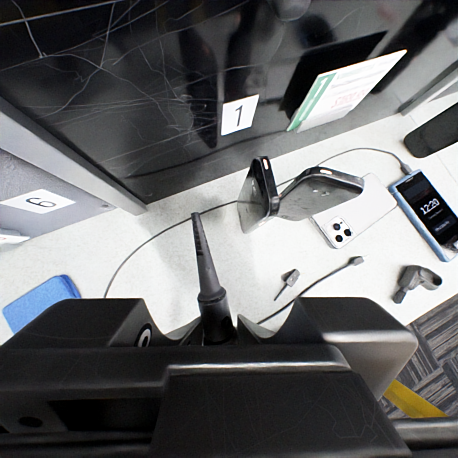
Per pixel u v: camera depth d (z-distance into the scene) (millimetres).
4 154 103
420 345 1129
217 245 244
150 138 137
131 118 115
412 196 275
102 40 76
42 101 87
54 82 82
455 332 1167
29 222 173
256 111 158
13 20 62
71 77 83
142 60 88
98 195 160
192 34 86
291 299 239
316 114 179
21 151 95
